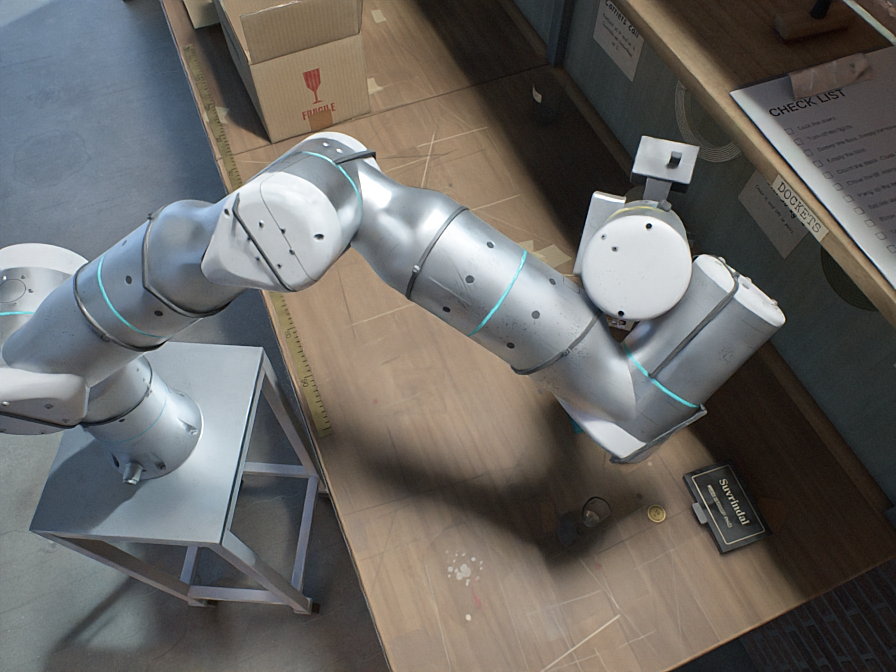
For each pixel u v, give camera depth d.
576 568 0.967
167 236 0.591
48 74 2.795
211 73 1.478
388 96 1.444
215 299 0.623
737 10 0.769
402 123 1.405
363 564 0.968
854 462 1.046
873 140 0.663
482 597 0.947
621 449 0.674
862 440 1.027
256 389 1.168
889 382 0.940
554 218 1.281
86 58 2.844
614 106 1.354
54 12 2.994
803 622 1.437
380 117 1.413
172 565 1.831
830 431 1.071
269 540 1.865
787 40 0.738
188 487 1.063
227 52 1.512
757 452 1.054
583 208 1.293
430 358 1.133
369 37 1.540
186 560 1.641
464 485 1.026
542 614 0.935
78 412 0.744
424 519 1.000
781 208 1.019
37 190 2.485
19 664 1.711
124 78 2.784
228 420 1.119
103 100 2.720
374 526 0.995
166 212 0.605
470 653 0.911
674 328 0.632
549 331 0.628
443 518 1.001
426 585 0.954
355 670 1.707
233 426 1.114
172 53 2.862
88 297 0.636
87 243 2.366
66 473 1.073
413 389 1.105
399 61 1.499
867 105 0.687
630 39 1.227
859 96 0.694
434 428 1.071
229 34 1.340
